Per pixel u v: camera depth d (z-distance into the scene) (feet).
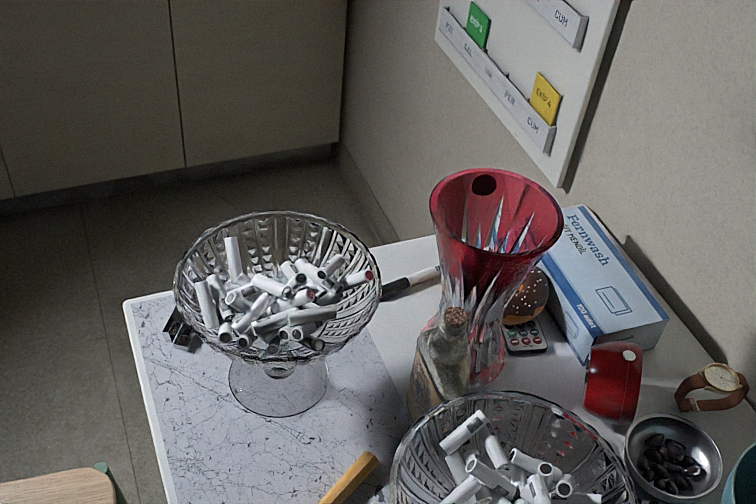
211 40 6.449
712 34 3.059
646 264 3.754
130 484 5.387
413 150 6.134
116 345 6.200
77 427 5.661
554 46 3.946
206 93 6.783
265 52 6.713
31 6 5.716
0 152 6.448
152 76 6.481
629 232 3.826
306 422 3.008
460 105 5.228
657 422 3.033
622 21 3.543
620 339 3.248
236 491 2.786
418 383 2.823
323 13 6.651
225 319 2.694
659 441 2.991
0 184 6.656
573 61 3.824
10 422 5.642
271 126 7.279
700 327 3.486
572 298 3.301
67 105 6.380
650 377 3.291
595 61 3.668
